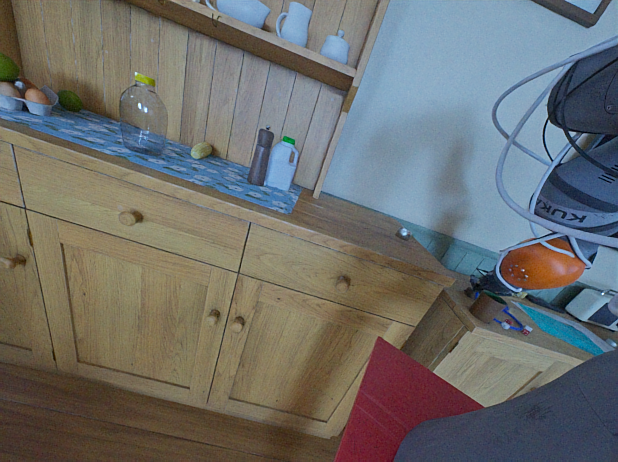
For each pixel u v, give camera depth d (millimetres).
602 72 276
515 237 1013
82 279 611
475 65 768
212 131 847
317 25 710
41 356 735
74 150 456
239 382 763
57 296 629
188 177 540
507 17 716
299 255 546
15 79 577
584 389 120
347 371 720
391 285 570
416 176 922
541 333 771
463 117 831
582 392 120
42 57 774
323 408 804
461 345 711
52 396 759
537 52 748
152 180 470
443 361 743
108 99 817
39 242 560
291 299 601
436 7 712
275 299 603
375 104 825
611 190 364
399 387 266
